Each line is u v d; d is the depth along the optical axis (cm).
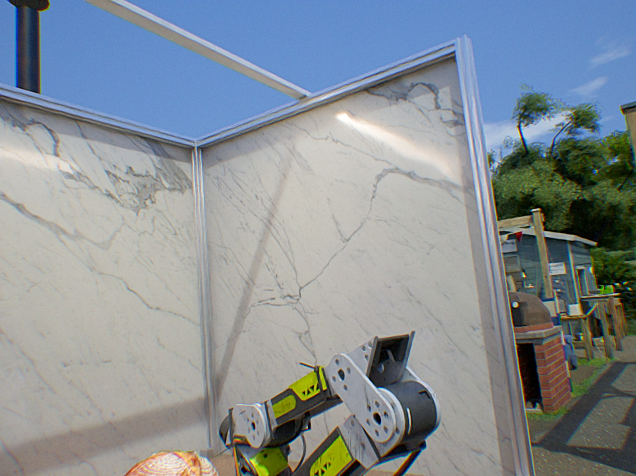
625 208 1733.3
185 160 174.8
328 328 143.4
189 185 174.5
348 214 142.5
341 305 141.5
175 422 154.3
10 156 127.7
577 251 1111.9
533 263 1085.1
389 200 135.6
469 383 120.1
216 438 162.8
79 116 142.3
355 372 53.7
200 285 169.7
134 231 153.6
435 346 125.4
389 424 49.7
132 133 158.3
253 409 69.4
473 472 118.1
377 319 134.9
